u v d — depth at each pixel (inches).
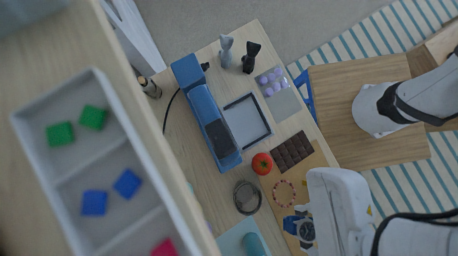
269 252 18.76
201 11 54.44
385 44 56.30
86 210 4.20
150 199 4.56
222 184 19.33
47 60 4.89
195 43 53.24
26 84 4.79
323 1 56.93
